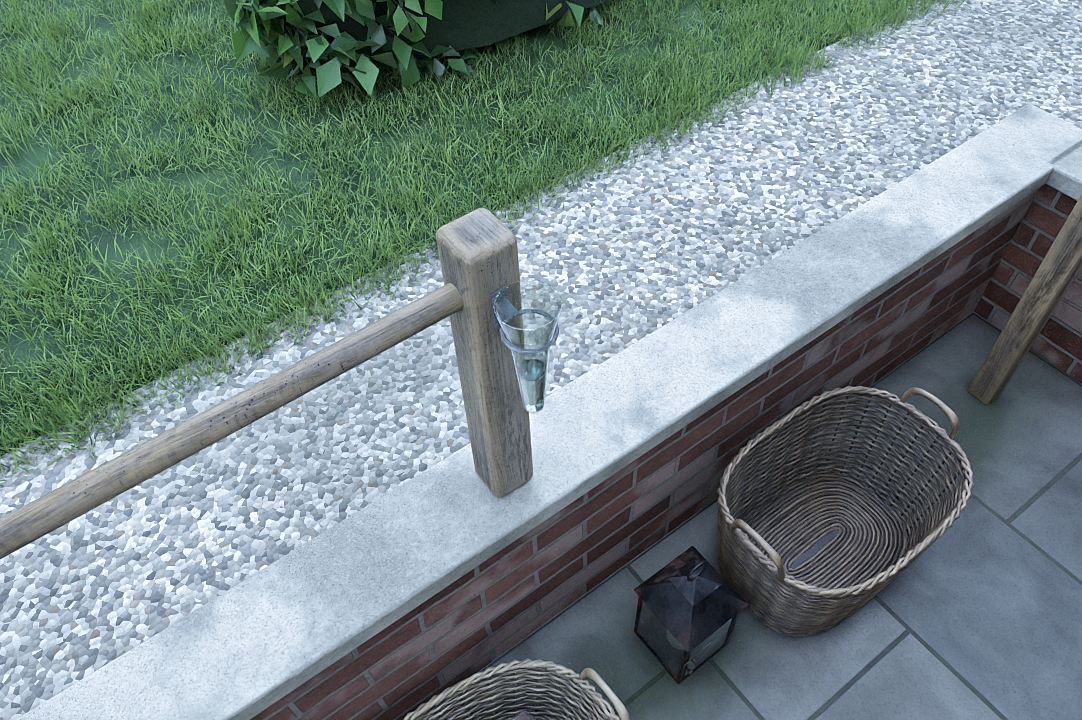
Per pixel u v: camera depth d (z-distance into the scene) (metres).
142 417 2.221
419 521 1.419
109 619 1.866
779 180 2.763
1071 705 1.686
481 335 1.118
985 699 1.700
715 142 2.903
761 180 2.766
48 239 2.664
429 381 2.269
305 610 1.325
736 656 1.769
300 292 2.501
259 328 2.389
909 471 2.042
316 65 3.045
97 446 2.166
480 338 1.122
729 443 1.828
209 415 0.962
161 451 0.937
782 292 1.732
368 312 2.439
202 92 3.155
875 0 3.475
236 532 1.995
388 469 2.095
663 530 1.919
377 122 3.018
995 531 1.934
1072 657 1.747
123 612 1.876
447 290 1.078
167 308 2.469
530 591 1.662
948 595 1.840
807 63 3.199
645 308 2.416
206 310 2.454
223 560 1.950
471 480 1.467
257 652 1.284
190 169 2.875
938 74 3.126
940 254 1.899
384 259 2.572
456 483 1.464
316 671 1.297
